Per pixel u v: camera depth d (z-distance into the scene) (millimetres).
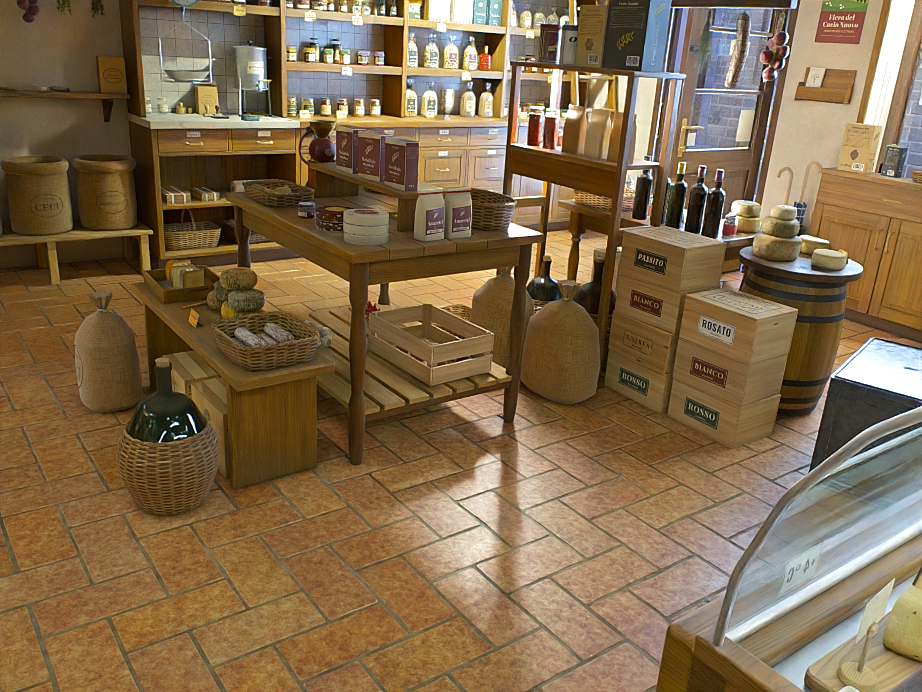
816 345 3348
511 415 3245
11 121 4588
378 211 2729
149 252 5277
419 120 5658
